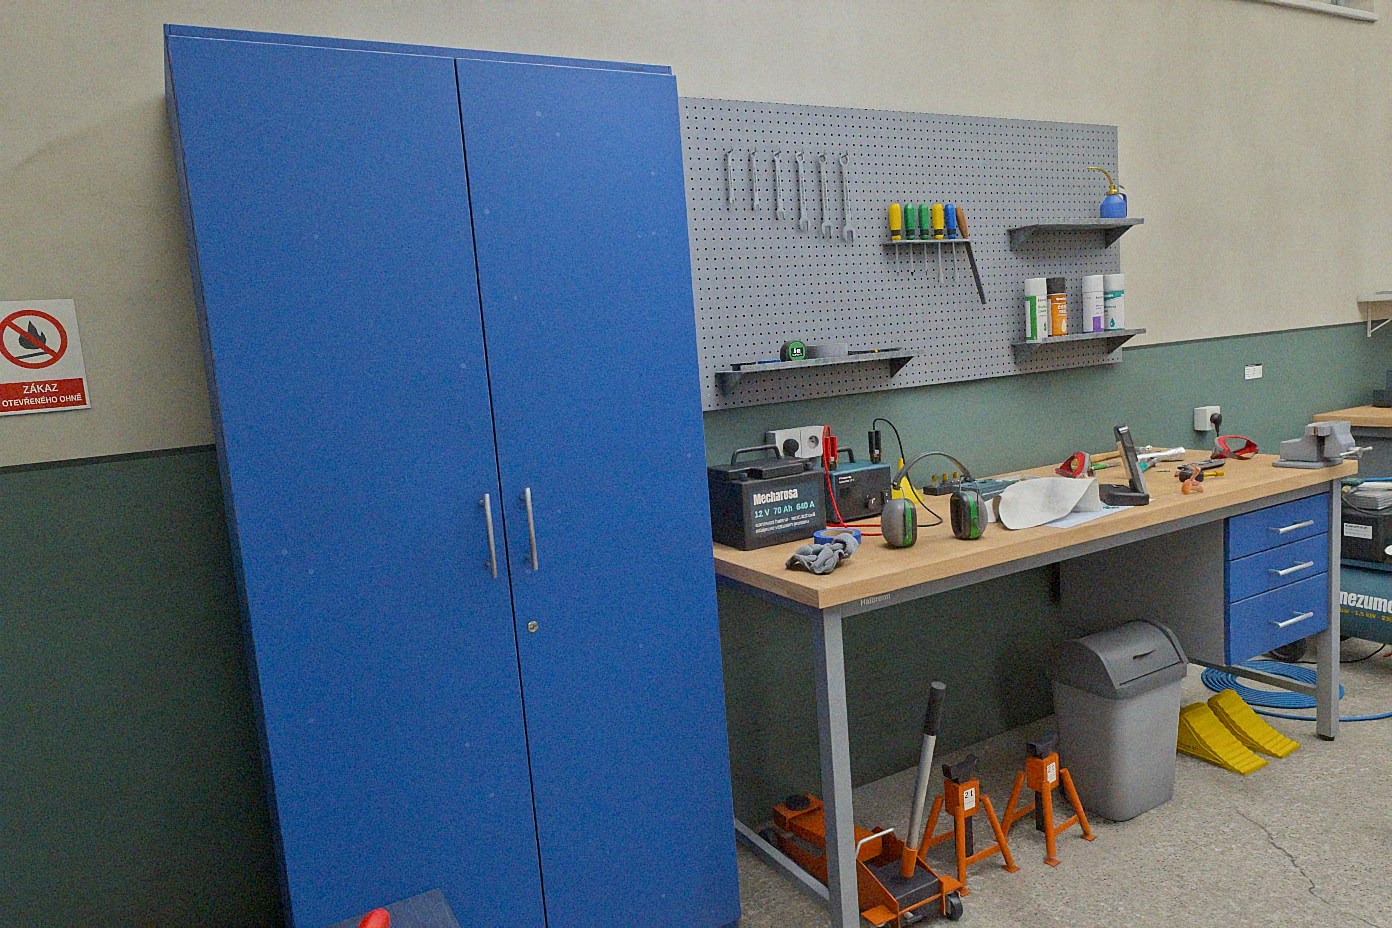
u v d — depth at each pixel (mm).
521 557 1830
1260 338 3717
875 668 2856
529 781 1873
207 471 1929
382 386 1679
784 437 2569
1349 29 3867
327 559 1655
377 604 1702
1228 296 3594
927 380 2844
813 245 2602
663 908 2049
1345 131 3907
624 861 1992
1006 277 2976
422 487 1727
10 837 1809
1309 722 3056
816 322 2626
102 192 1806
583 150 1832
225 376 1555
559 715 1894
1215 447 2951
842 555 1984
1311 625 2817
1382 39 3995
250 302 1565
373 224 1652
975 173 2879
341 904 1710
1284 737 2928
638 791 1997
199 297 1656
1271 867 2292
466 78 1712
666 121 1915
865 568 1978
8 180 1734
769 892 2351
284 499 1613
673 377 1966
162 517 1896
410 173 1676
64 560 1819
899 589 1998
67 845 1856
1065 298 2978
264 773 1937
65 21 1758
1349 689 3286
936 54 2798
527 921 1893
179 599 1921
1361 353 4096
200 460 1922
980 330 2937
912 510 2112
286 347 1597
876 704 2869
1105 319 3131
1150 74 3279
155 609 1901
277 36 1576
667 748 2024
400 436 1701
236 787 2000
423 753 1764
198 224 1520
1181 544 2707
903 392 2831
